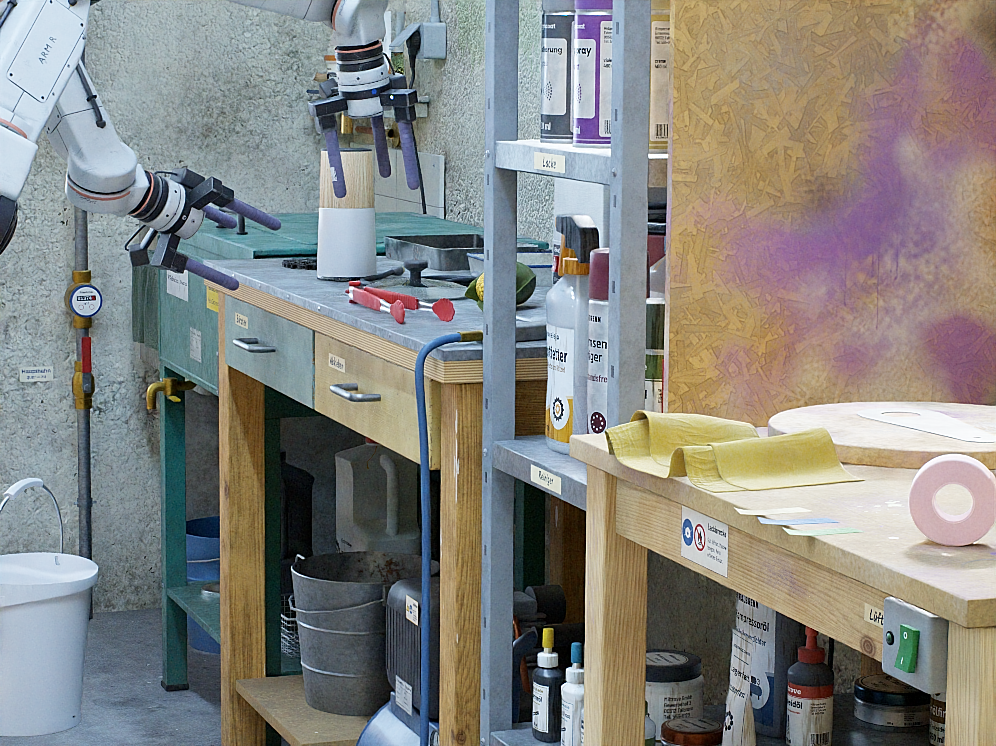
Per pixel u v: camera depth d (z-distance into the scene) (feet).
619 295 8.253
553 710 9.457
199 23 17.530
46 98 9.867
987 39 8.472
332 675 12.511
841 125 8.327
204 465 17.512
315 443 16.112
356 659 12.458
